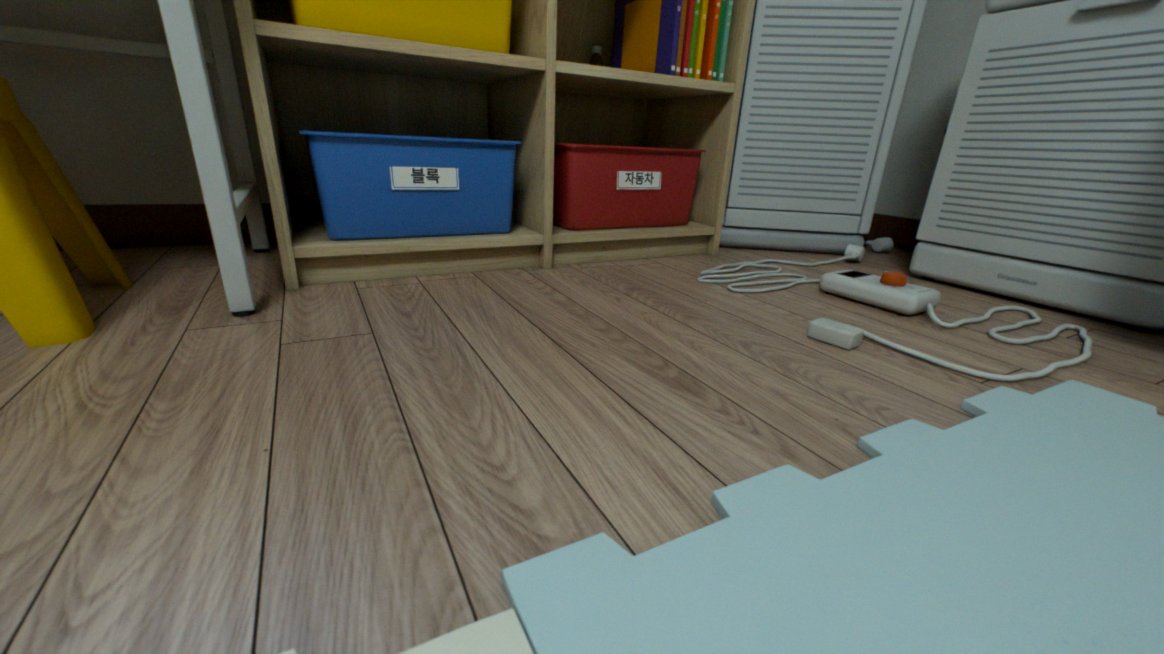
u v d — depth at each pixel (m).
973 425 0.410
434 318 0.617
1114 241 0.696
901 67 0.978
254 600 0.240
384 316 0.615
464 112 1.003
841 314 0.709
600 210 0.920
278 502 0.303
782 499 0.311
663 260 0.988
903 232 1.224
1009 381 0.516
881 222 1.267
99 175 0.829
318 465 0.338
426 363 0.495
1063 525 0.302
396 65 0.797
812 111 1.021
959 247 0.872
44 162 0.564
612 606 0.234
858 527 0.292
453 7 0.700
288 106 0.865
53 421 0.373
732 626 0.227
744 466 0.358
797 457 0.372
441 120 0.988
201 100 0.511
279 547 0.271
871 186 1.058
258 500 0.304
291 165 0.895
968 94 0.822
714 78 0.947
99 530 0.277
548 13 0.739
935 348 0.599
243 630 0.226
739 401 0.450
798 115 1.026
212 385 0.434
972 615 0.240
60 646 0.217
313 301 0.656
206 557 0.263
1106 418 0.433
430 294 0.708
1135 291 0.685
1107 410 0.447
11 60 0.746
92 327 0.532
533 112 0.826
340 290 0.706
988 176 0.812
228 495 0.307
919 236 0.914
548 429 0.392
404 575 0.257
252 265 0.809
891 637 0.226
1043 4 0.739
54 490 0.305
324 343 0.529
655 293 0.766
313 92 0.876
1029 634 0.232
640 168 0.926
